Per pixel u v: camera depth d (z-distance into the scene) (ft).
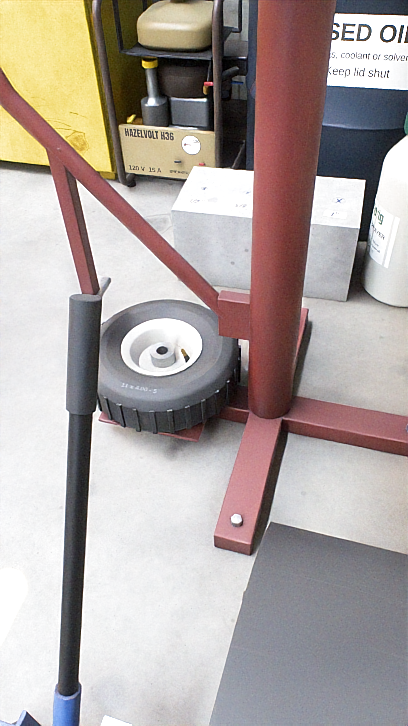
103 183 2.672
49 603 2.825
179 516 3.116
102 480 3.294
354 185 4.182
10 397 3.763
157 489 3.237
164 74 4.937
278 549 1.231
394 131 4.104
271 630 0.987
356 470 3.267
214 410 3.269
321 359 3.876
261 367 3.082
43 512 3.170
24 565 2.965
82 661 2.637
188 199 4.150
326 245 3.962
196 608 2.776
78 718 1.980
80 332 1.540
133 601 2.812
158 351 3.447
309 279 4.202
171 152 5.026
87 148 5.386
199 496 3.195
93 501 3.203
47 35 4.744
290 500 3.153
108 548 3.007
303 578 1.122
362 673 0.925
